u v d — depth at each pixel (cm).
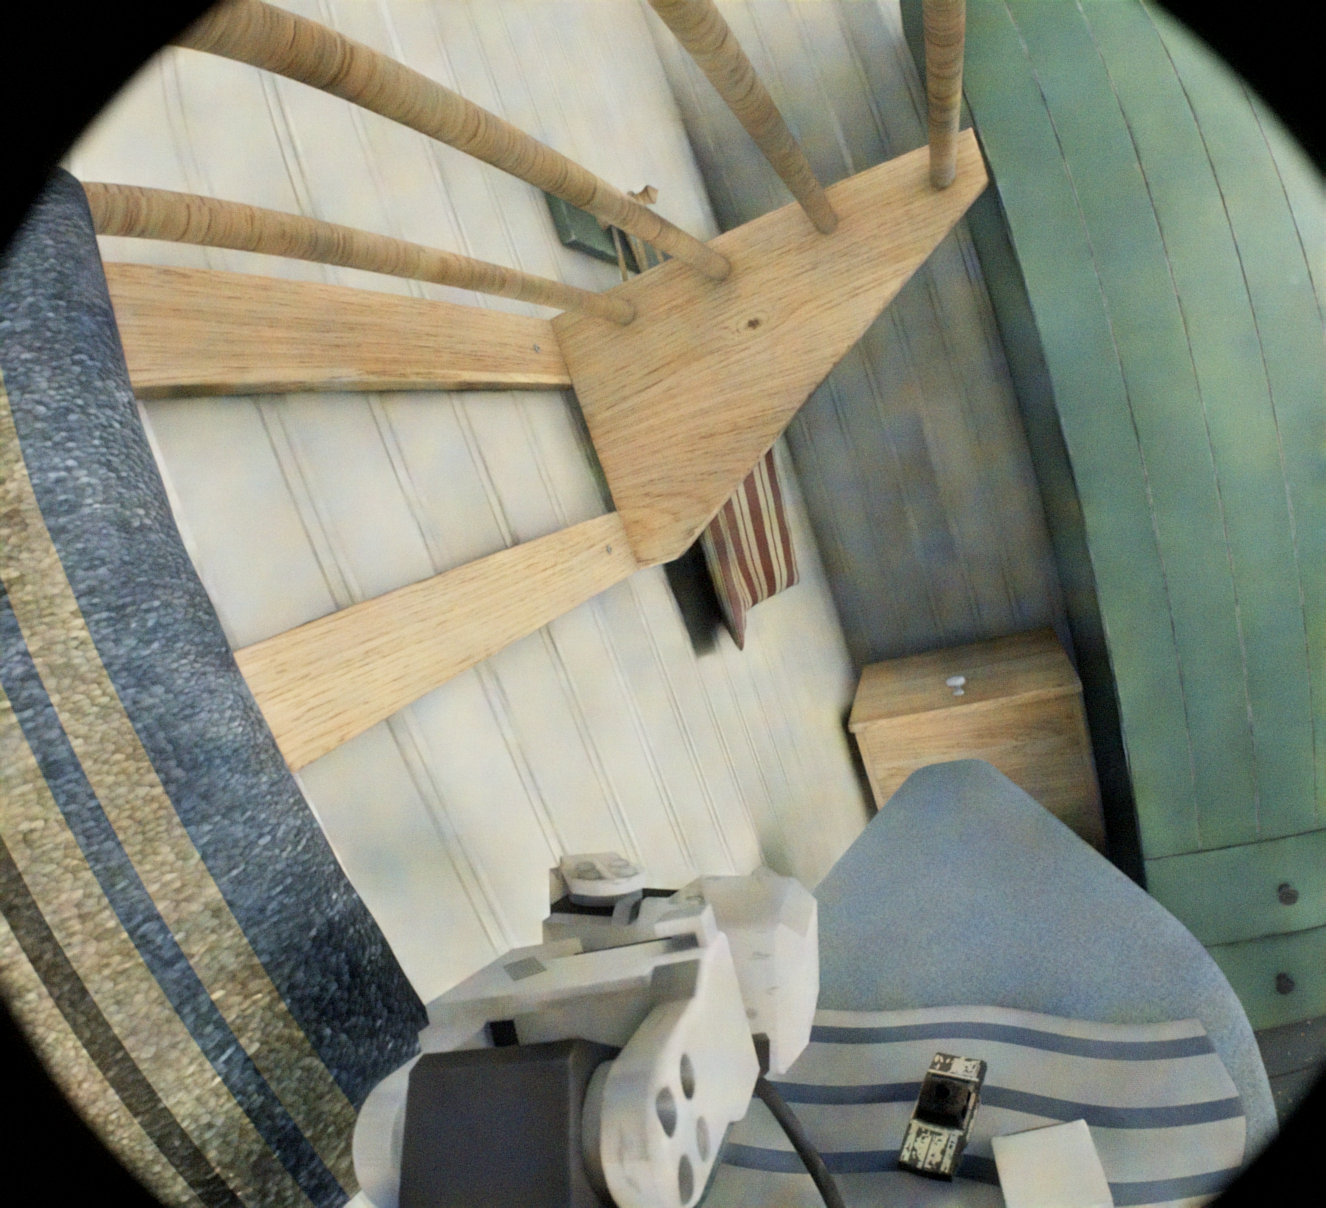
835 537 151.1
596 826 52.2
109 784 14.3
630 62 110.0
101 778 14.1
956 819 67.4
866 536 148.8
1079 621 122.3
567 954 15.1
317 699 31.0
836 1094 42.1
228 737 17.3
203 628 17.7
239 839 16.6
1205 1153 28.8
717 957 12.5
